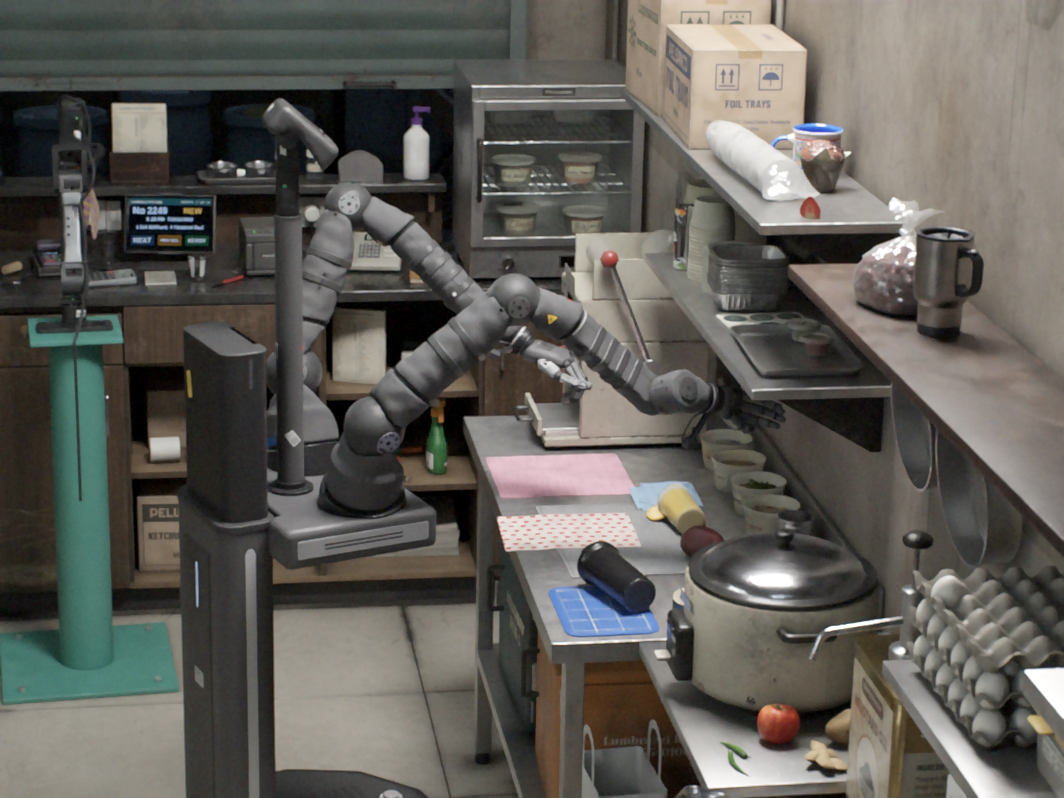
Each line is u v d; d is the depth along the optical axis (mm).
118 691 6165
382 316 6627
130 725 6003
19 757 5818
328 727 6017
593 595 4586
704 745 3927
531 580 4659
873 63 4429
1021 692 3036
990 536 3658
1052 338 3556
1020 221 3678
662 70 5109
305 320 4833
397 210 4882
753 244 4956
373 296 6487
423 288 6517
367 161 6846
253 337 6475
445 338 4492
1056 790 2941
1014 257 3709
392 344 7075
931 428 3896
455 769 5808
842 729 3914
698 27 5018
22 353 6392
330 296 4849
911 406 4116
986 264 3838
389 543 4593
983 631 3110
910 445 4110
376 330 6642
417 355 4501
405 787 5149
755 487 5045
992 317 3816
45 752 5848
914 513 4248
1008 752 3070
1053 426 3288
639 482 5221
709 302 4847
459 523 7152
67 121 6179
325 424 4821
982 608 3203
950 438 3277
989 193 3815
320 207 6904
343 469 4539
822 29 4771
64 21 6827
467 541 7007
